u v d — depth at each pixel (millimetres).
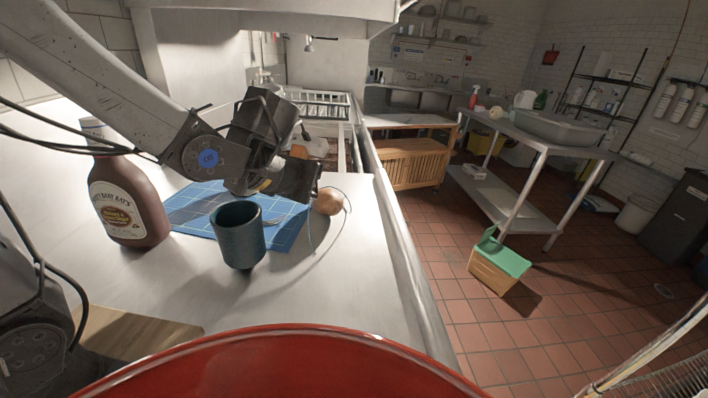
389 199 582
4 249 138
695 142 1705
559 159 3007
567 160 2888
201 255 410
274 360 110
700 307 294
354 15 538
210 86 826
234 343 101
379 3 527
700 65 1606
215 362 101
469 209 2249
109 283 339
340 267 415
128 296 326
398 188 2193
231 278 375
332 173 743
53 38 117
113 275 353
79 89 137
